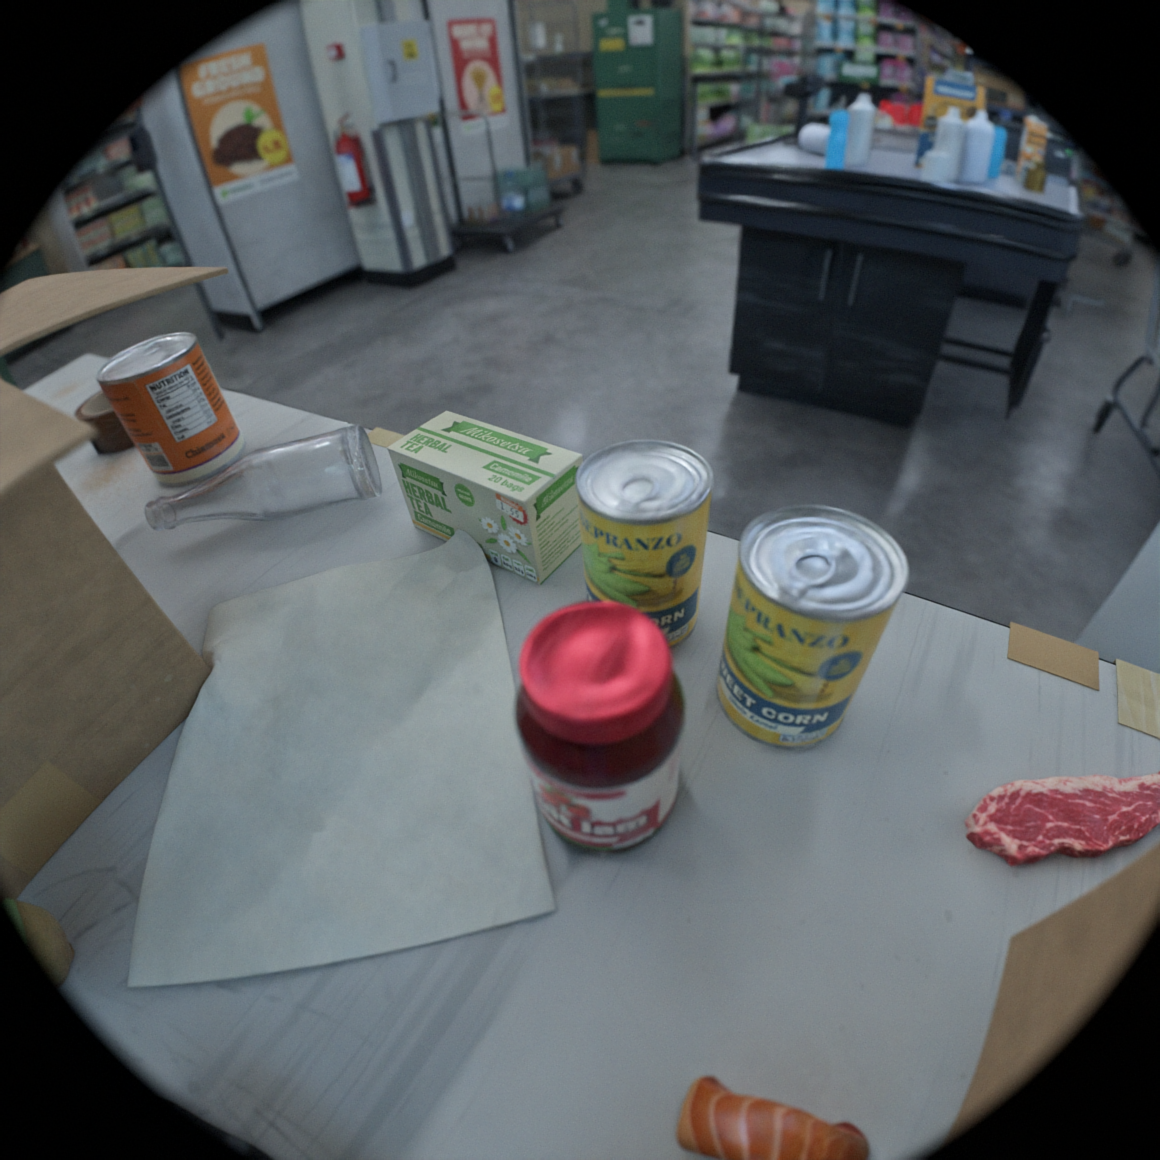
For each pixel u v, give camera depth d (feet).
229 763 1.048
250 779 1.023
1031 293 9.201
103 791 0.998
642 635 0.732
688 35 19.913
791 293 6.372
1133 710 0.983
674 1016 0.736
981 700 1.041
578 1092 0.678
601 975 0.780
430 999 0.767
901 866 0.848
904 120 8.594
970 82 6.592
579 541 1.413
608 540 0.978
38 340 12.963
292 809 0.974
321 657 1.191
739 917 0.821
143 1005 0.748
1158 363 5.172
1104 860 0.805
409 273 11.761
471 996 0.768
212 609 1.347
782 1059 0.686
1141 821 0.804
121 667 0.978
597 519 0.963
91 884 0.885
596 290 10.999
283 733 1.081
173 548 1.547
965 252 4.510
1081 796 0.856
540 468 1.245
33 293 1.060
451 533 1.428
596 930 0.823
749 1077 0.675
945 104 4.918
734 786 0.967
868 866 0.854
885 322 6.034
